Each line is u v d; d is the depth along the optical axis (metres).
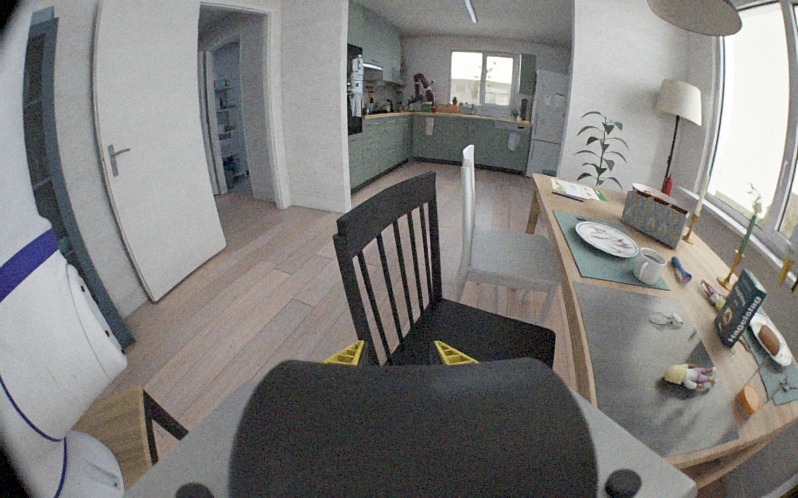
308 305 1.460
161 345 0.994
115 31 0.489
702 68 0.818
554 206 0.888
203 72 2.356
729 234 0.775
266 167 2.735
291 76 2.128
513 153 4.169
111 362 0.141
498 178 4.052
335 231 2.287
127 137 0.888
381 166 3.639
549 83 3.372
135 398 0.231
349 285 0.459
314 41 1.901
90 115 0.619
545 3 1.949
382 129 3.422
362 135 2.959
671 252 0.610
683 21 0.358
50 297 0.078
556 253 0.633
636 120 1.400
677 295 0.426
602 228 0.701
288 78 2.147
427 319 0.804
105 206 0.891
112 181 0.849
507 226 2.485
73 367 0.086
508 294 1.604
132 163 0.974
